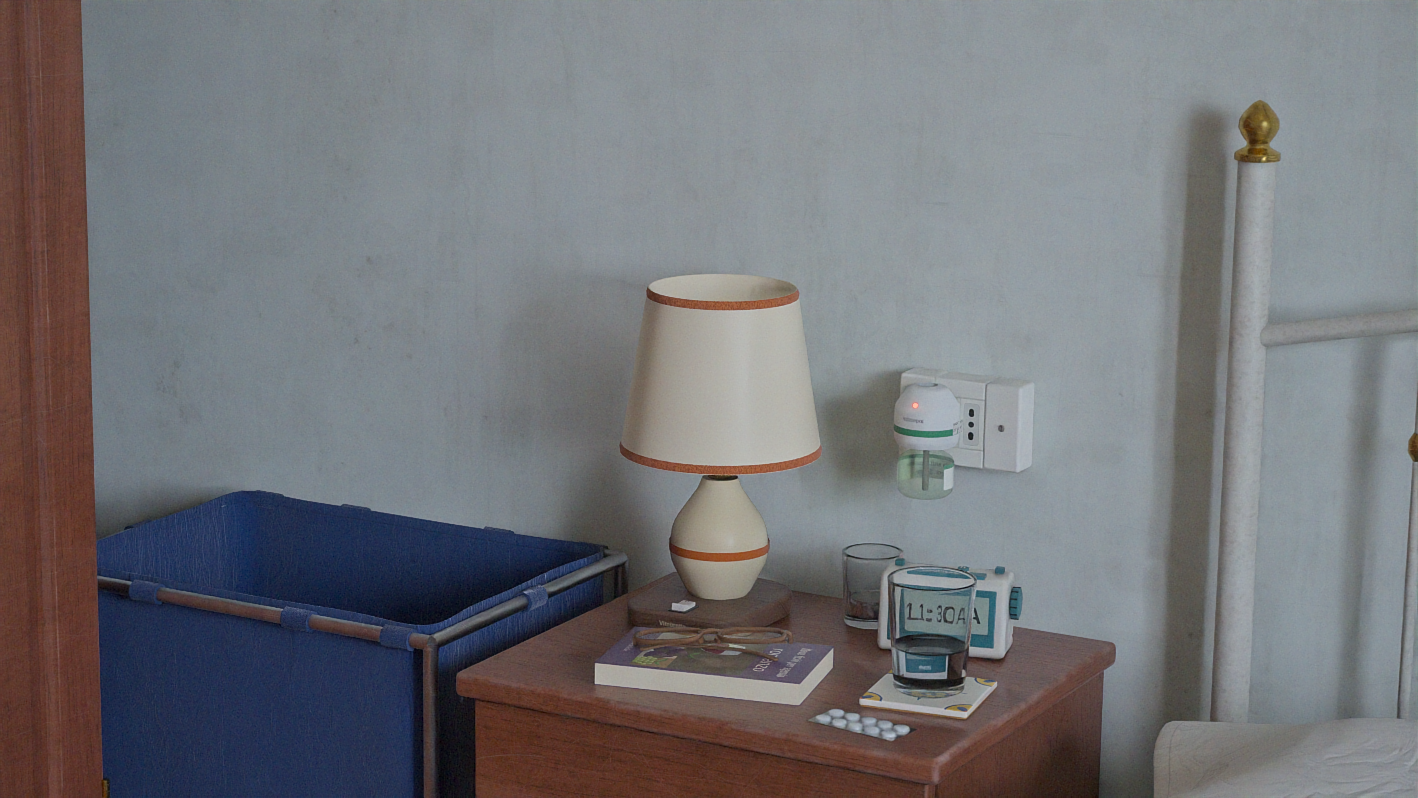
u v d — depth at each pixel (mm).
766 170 2933
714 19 2931
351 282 3182
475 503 3158
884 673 2722
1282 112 2685
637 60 2978
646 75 2976
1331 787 2264
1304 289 2704
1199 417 2771
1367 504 2711
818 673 2688
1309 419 2723
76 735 2881
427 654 2759
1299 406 2725
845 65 2875
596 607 3021
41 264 2767
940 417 2789
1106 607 2847
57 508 2821
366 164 3148
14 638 2793
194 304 3283
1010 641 2785
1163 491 2800
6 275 2729
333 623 2804
